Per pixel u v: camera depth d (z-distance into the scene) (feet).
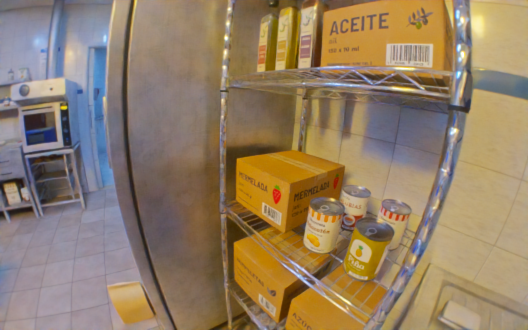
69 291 2.952
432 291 1.283
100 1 5.542
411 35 0.787
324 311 1.648
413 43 0.791
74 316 2.448
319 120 2.648
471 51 0.485
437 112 1.499
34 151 4.887
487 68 1.080
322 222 1.433
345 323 1.496
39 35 4.381
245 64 2.212
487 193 1.217
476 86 1.198
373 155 2.130
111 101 1.448
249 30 2.107
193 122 2.020
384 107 1.953
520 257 0.901
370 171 2.179
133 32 1.383
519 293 0.827
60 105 4.981
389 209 1.508
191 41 1.753
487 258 1.177
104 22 6.200
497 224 1.128
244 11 1.989
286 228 1.754
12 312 1.565
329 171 1.996
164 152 1.899
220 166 2.109
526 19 0.644
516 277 0.894
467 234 1.362
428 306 1.143
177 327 2.491
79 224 5.395
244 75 1.587
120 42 1.341
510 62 0.895
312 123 2.745
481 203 1.263
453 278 1.367
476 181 1.300
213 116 2.147
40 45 4.576
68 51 5.575
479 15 0.988
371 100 2.055
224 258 2.457
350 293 1.854
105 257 4.416
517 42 0.789
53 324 2.006
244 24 2.044
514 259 0.947
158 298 2.183
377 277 2.168
